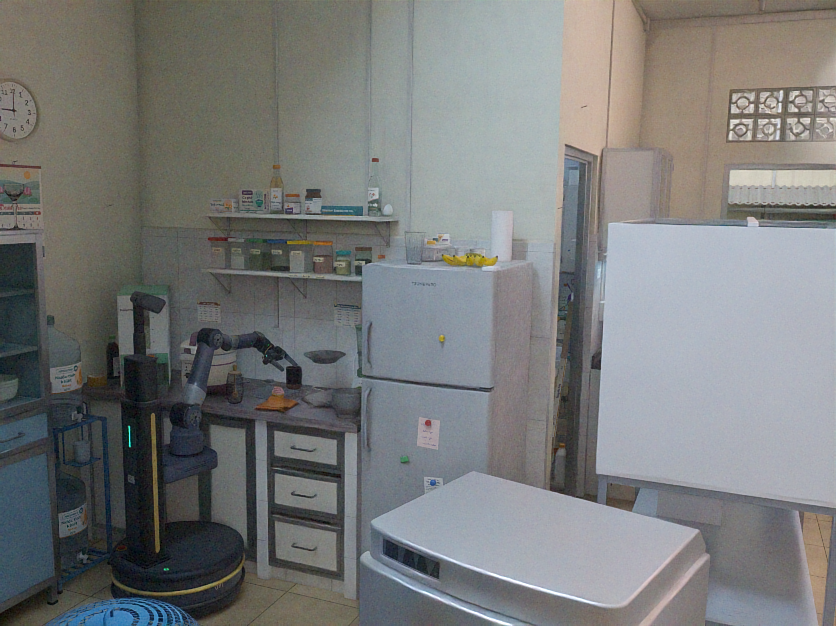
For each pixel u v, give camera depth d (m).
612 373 3.063
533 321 3.670
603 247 4.750
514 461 3.533
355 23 3.819
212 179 4.250
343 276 3.768
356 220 3.696
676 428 2.997
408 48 3.721
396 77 3.777
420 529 2.054
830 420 2.789
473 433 3.138
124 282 4.376
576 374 4.778
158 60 4.279
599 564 1.872
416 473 3.251
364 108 3.861
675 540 2.013
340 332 4.065
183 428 3.477
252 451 3.715
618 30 4.974
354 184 3.936
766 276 2.806
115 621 2.165
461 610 1.839
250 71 4.073
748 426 2.897
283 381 4.237
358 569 3.601
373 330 3.245
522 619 1.782
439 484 3.218
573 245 4.808
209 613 3.467
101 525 4.142
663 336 2.971
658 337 2.978
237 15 4.058
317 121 3.967
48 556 3.445
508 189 3.644
